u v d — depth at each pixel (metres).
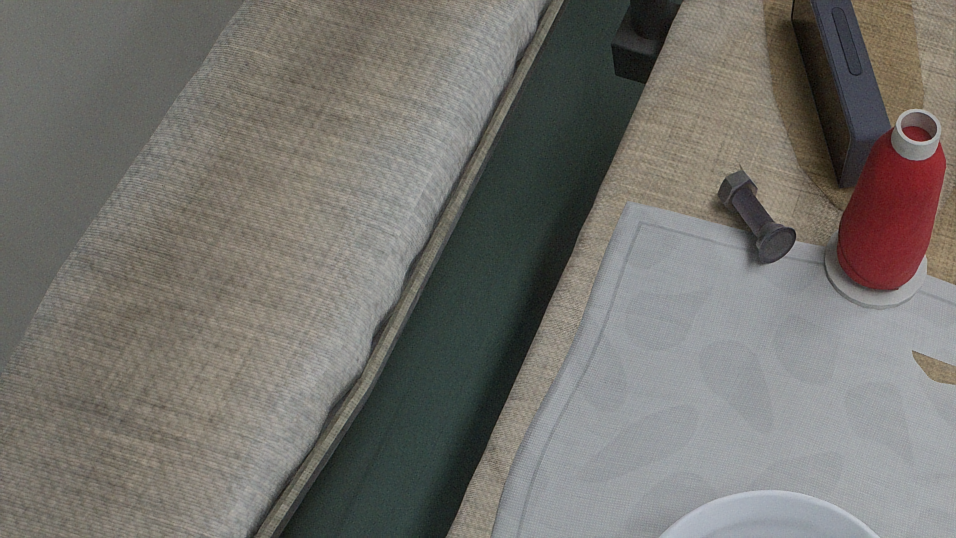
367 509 0.591
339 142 0.288
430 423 0.649
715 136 0.515
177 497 0.244
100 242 0.270
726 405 0.454
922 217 0.422
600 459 0.439
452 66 0.302
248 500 0.251
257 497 0.253
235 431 0.252
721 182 0.504
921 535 0.438
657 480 0.438
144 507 0.242
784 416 0.455
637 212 0.491
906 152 0.389
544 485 0.432
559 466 0.436
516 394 0.451
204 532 0.243
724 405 0.454
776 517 0.379
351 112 0.292
